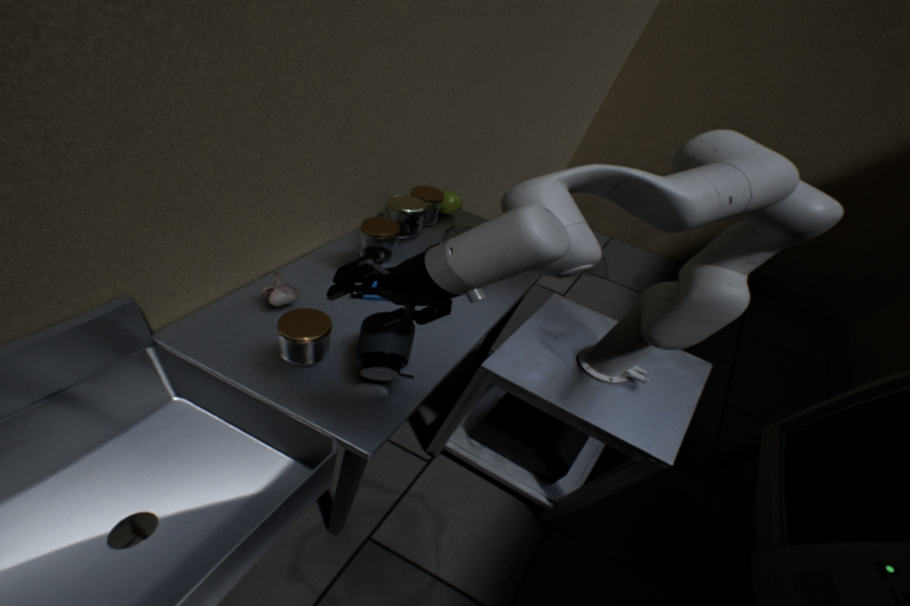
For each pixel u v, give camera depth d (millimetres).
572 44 1415
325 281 878
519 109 1402
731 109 2074
